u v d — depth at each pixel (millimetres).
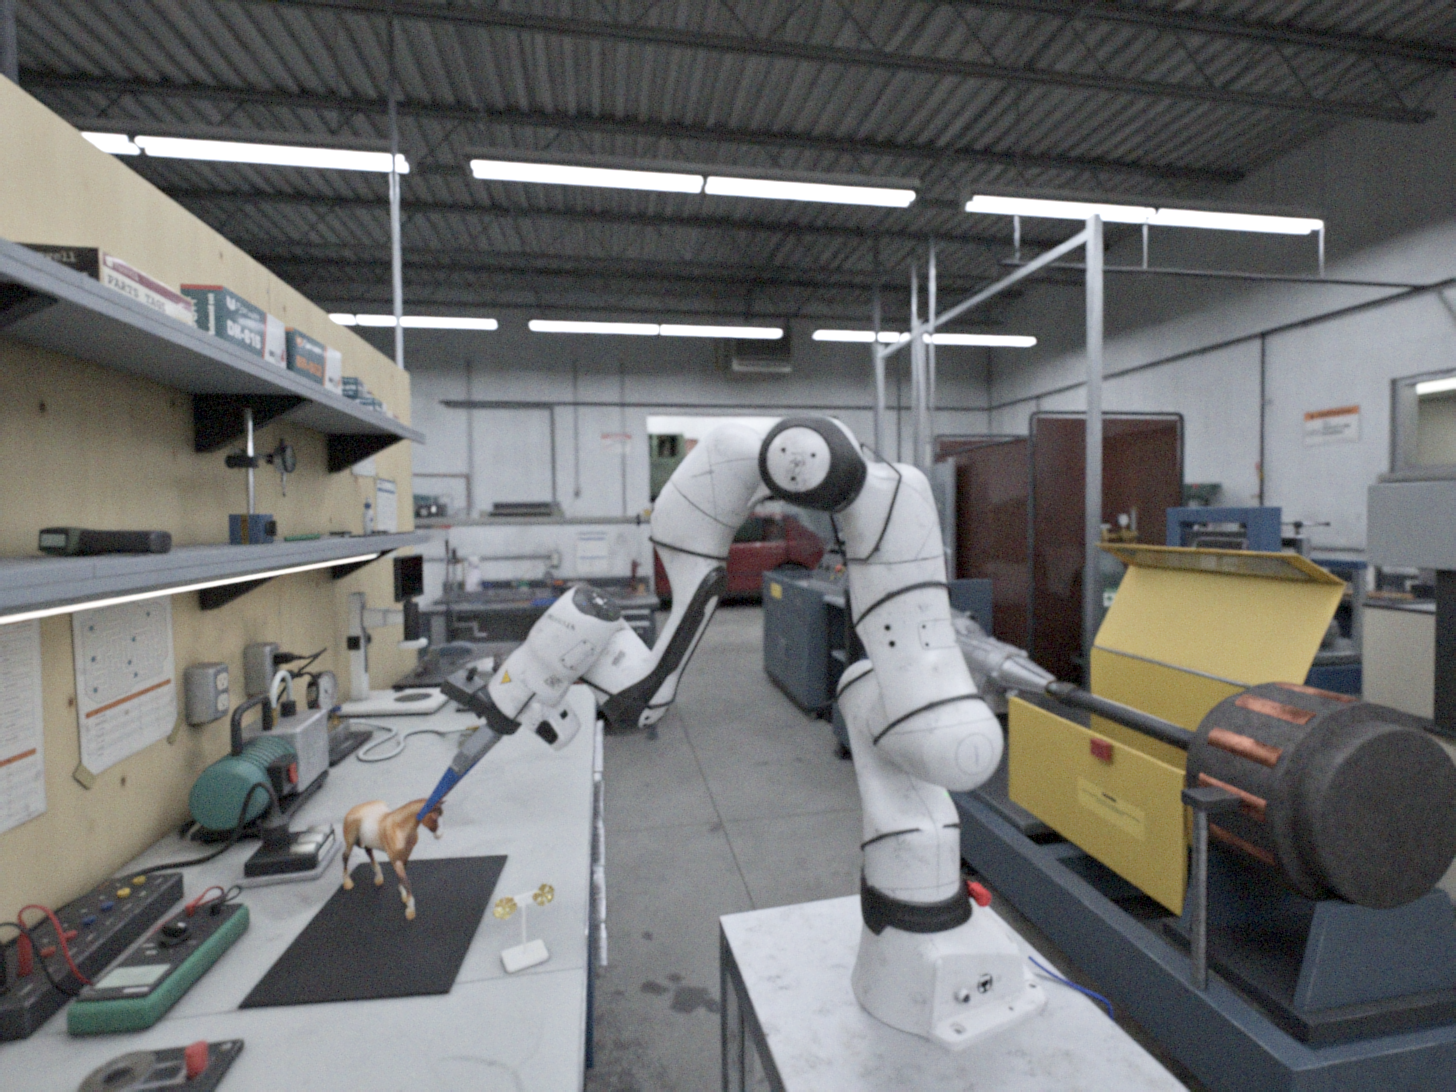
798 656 4597
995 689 2713
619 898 2408
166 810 1126
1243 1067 1390
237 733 1093
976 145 4704
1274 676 1832
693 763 3708
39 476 884
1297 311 4760
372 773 1376
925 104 4212
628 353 7750
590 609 797
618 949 2125
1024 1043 705
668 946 2136
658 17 3476
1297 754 1421
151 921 863
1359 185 4357
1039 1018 740
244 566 964
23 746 850
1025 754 2344
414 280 7288
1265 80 4022
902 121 4454
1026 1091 647
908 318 7611
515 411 7556
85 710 952
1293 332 4789
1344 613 3914
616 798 3262
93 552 830
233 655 1338
